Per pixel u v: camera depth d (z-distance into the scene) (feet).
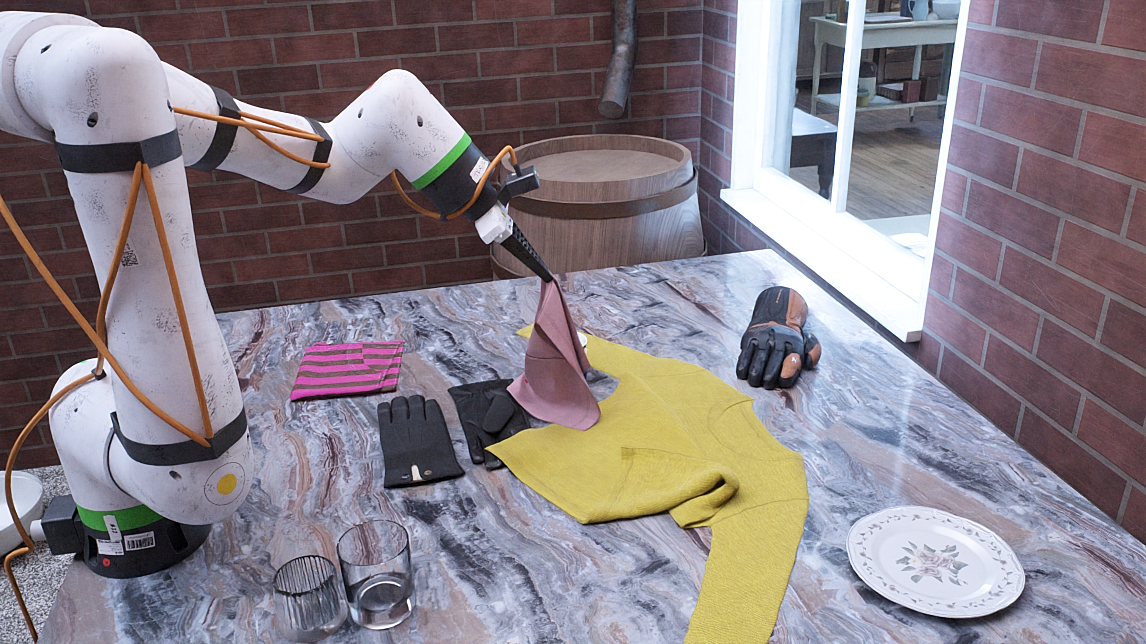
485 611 3.304
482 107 8.119
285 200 8.116
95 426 3.181
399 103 3.751
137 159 2.562
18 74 2.597
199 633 3.257
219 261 8.229
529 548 3.623
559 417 4.529
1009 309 4.442
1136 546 3.471
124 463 3.078
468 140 3.951
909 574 3.349
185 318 2.754
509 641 3.162
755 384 4.731
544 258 6.806
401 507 3.912
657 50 8.217
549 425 4.474
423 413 4.527
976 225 4.620
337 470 4.197
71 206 7.765
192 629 3.277
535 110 8.226
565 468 4.118
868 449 4.171
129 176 2.588
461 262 8.706
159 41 7.360
